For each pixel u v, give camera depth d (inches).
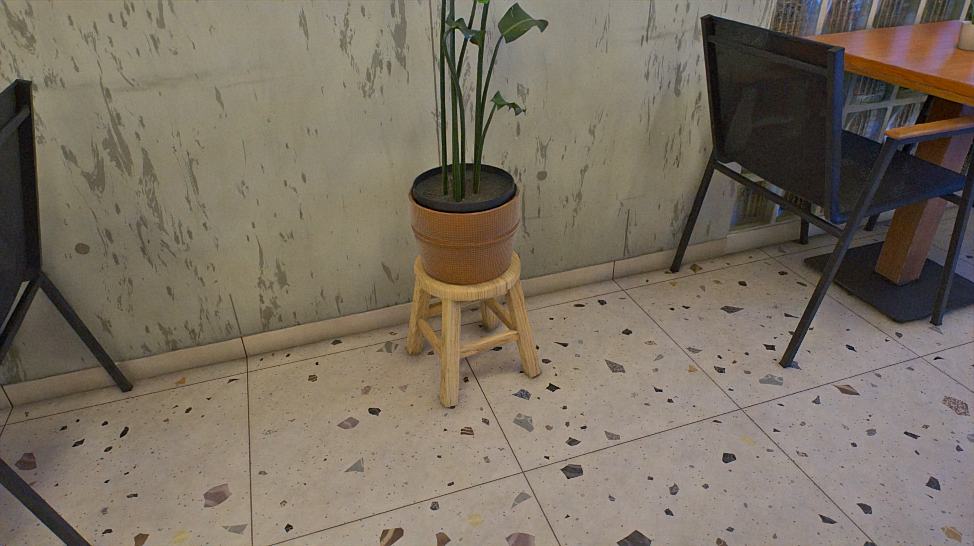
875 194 65.84
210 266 66.36
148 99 56.87
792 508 53.39
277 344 73.28
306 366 71.06
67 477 58.22
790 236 92.62
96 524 53.75
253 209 64.88
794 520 52.39
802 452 58.59
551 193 75.65
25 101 50.81
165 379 69.75
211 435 62.31
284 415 64.46
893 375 67.34
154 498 55.94
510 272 62.30
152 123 57.93
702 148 79.66
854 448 58.85
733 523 52.29
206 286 67.30
